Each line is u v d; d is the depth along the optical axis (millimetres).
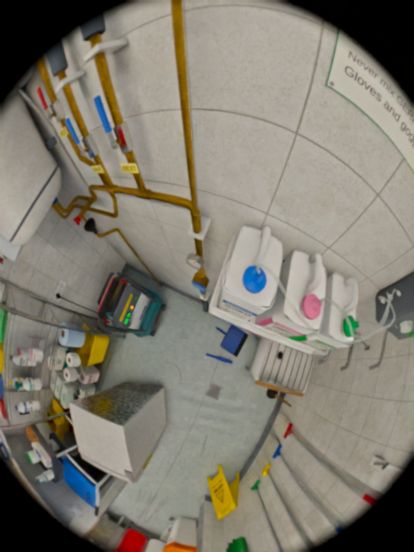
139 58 75
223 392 1297
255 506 383
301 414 795
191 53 76
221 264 684
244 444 1076
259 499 411
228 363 1392
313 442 502
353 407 383
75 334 836
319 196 222
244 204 347
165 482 858
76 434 430
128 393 1001
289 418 903
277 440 834
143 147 286
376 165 88
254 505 400
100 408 613
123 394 953
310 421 659
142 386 1251
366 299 344
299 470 416
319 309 270
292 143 170
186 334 1492
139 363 1389
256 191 298
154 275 1532
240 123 181
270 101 124
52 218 598
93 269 1172
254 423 1162
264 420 1164
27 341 497
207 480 894
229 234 479
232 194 337
